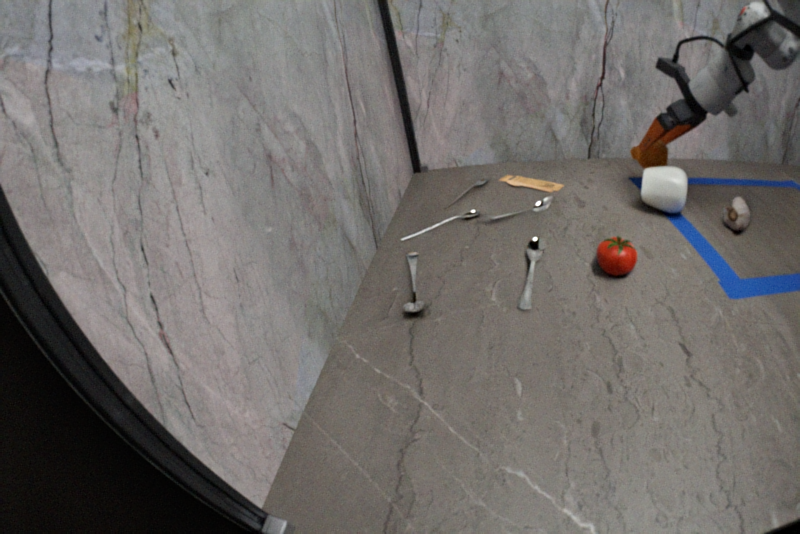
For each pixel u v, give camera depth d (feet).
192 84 0.687
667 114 1.498
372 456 0.943
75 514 0.573
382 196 2.122
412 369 1.209
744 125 1.998
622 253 1.289
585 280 1.401
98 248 0.479
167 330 0.633
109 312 0.496
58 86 0.356
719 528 0.463
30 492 0.460
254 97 0.934
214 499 0.598
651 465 0.694
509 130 2.668
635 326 1.118
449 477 0.843
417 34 2.359
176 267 0.671
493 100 2.556
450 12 2.209
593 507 0.661
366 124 1.896
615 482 0.696
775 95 1.710
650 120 2.299
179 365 0.653
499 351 1.194
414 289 1.554
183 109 0.670
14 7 0.219
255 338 0.928
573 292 1.357
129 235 0.550
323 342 1.317
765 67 1.622
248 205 0.928
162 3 0.539
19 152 0.309
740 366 0.810
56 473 0.565
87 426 0.720
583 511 0.662
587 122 2.469
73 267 0.426
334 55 1.485
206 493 0.581
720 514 0.491
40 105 0.330
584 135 2.537
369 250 1.862
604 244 1.360
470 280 1.574
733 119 2.015
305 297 1.213
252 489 0.806
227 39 0.784
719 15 1.566
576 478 0.744
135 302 0.558
